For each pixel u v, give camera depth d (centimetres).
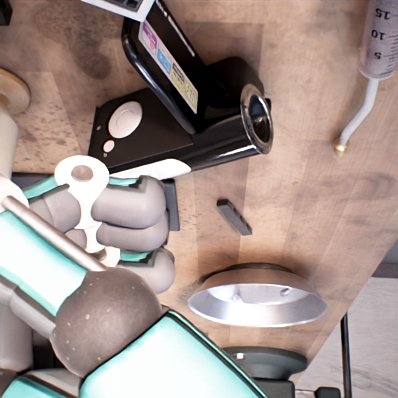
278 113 38.5
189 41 32.6
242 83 32.3
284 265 62.0
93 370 7.2
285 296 63.4
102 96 38.1
